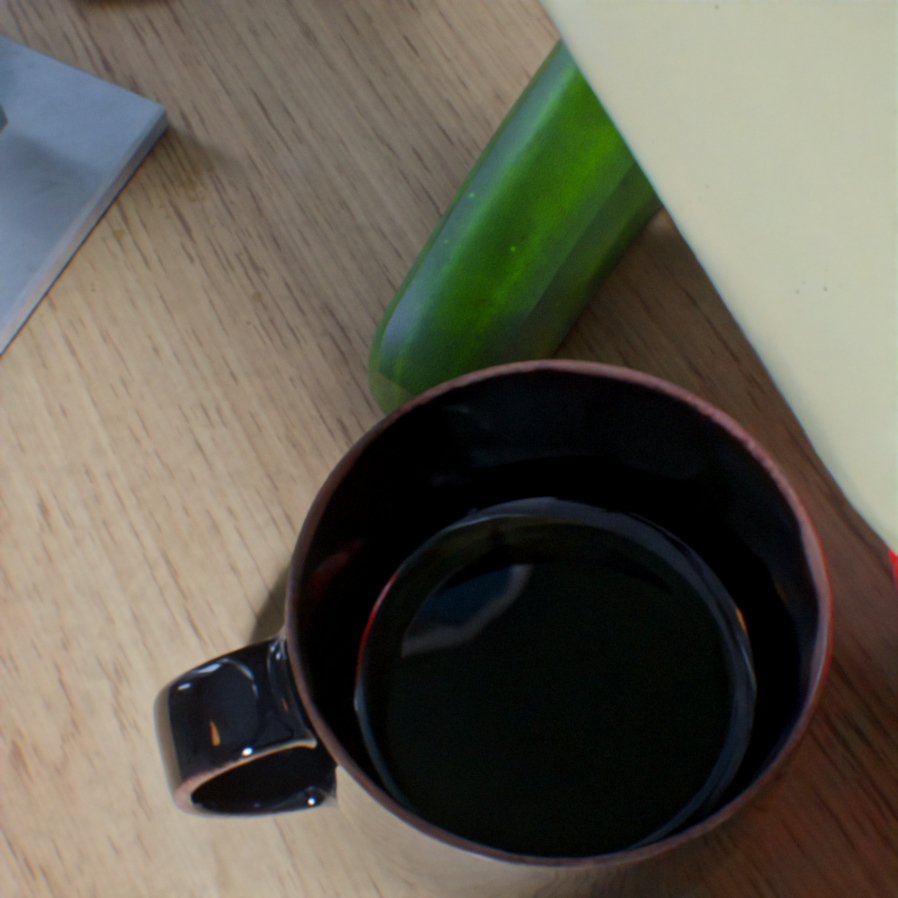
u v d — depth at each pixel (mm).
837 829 414
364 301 480
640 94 157
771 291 154
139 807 423
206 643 440
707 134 151
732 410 462
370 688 426
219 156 502
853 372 149
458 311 429
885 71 135
